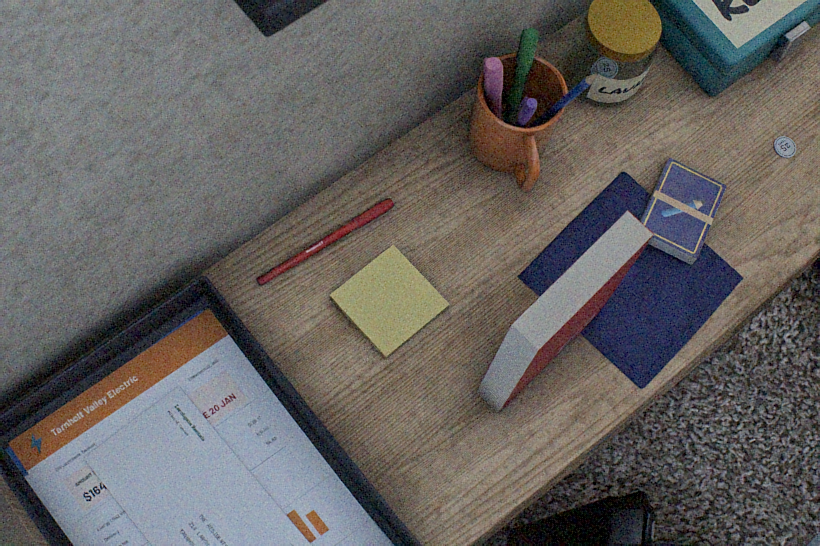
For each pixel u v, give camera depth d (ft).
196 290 3.541
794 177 3.933
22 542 4.732
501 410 3.543
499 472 3.475
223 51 2.664
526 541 5.329
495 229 3.786
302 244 3.724
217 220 3.422
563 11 3.982
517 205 3.825
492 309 3.679
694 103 4.021
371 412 3.525
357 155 3.767
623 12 3.746
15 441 3.386
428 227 3.775
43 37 2.155
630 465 6.148
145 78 2.527
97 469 3.368
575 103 3.989
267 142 3.225
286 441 3.447
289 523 3.346
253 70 2.836
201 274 3.663
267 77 2.915
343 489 3.401
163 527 3.315
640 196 3.863
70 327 3.312
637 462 6.157
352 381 3.559
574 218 3.816
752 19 3.903
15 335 3.102
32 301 3.011
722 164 3.934
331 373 3.565
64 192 2.678
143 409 3.455
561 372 3.611
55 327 3.241
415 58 3.450
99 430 3.420
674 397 6.313
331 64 3.102
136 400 3.465
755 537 6.022
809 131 4.010
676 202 3.803
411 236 3.759
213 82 2.749
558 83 3.672
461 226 3.783
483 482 3.460
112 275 3.227
